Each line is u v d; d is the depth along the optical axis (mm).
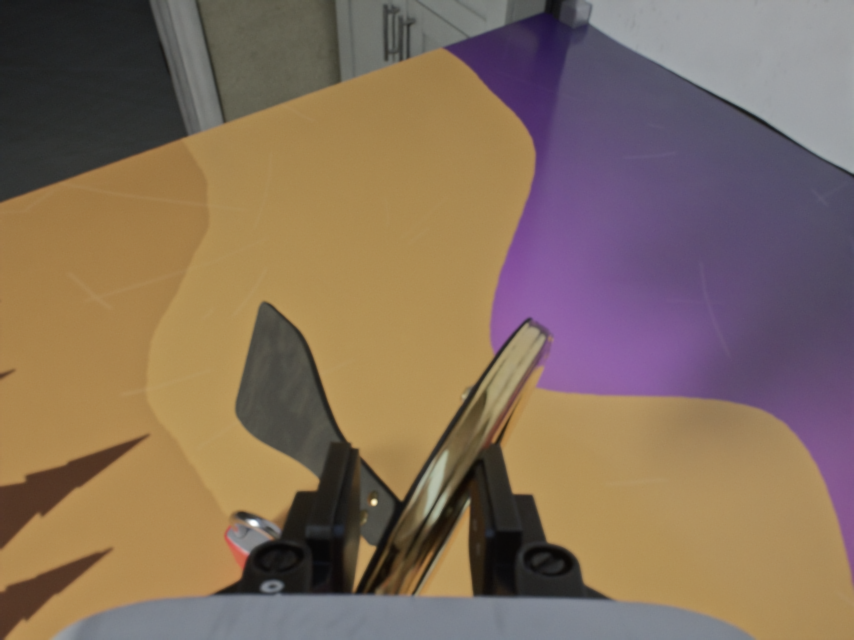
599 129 780
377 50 1712
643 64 877
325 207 676
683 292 621
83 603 428
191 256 626
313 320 583
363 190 695
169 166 707
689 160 749
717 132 786
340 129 761
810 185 729
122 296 592
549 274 629
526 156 742
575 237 662
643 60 883
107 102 2055
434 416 526
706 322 599
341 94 806
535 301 607
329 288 607
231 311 585
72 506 468
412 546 144
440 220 670
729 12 777
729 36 790
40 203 664
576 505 483
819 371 569
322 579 128
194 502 474
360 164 722
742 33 778
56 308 580
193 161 714
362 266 626
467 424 156
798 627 436
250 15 1703
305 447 236
